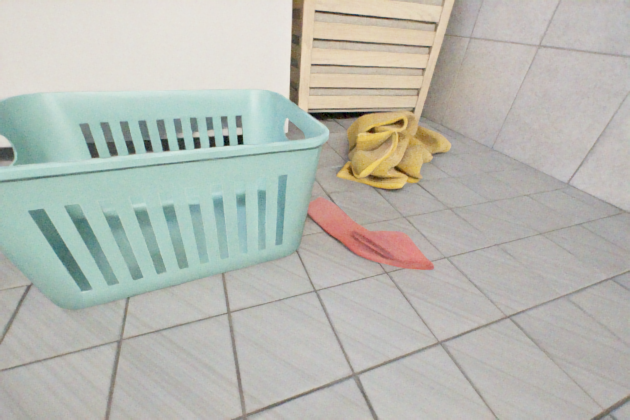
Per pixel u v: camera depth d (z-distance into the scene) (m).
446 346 0.290
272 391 0.243
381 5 0.712
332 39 0.722
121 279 0.287
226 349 0.270
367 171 0.533
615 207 0.563
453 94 0.880
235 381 0.247
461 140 0.830
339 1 0.678
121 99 0.370
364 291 0.340
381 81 0.825
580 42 0.579
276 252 0.362
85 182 0.218
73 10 0.343
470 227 0.468
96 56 0.374
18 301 0.295
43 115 0.342
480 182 0.609
